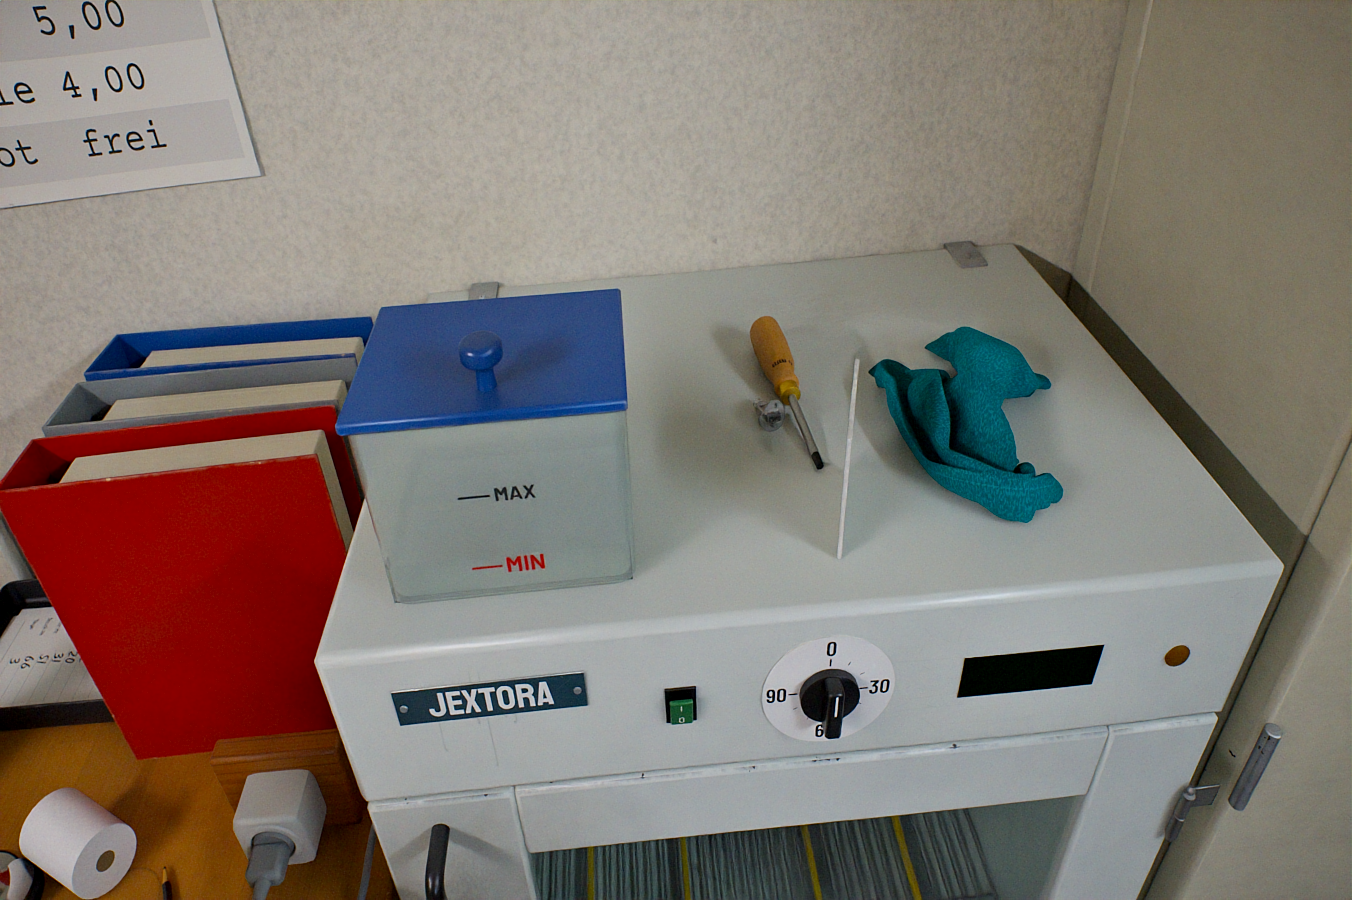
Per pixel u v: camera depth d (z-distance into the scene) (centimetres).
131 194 86.2
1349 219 58.6
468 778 62.1
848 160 89.4
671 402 74.8
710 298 88.8
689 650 57.0
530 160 87.2
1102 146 89.0
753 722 61.1
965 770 65.6
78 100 80.9
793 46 83.3
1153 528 60.0
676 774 63.8
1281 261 65.0
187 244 89.3
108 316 92.8
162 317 93.3
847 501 63.8
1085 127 89.3
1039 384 71.7
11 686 98.3
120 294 91.6
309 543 78.5
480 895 69.7
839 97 86.1
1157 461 65.4
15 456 100.9
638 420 73.1
